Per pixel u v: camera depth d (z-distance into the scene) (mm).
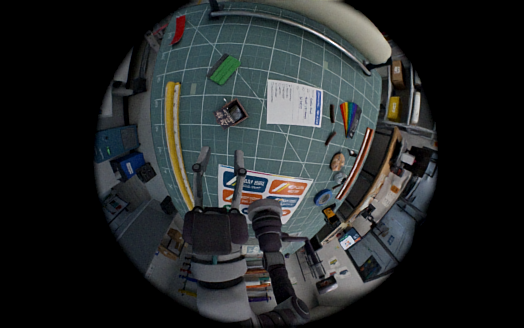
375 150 1211
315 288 1230
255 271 1336
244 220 69
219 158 322
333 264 1294
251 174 361
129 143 656
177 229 1660
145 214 936
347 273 823
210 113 262
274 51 206
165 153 278
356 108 296
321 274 217
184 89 212
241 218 69
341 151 383
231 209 78
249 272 1295
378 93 281
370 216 983
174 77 184
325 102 291
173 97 204
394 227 2454
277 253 226
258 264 1455
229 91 246
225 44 174
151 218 962
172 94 195
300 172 389
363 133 366
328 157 383
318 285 157
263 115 289
